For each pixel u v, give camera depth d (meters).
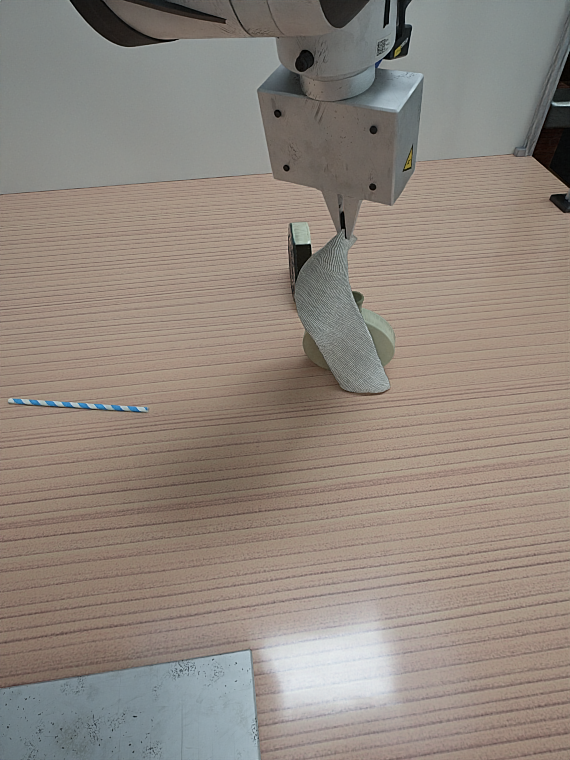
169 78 0.959
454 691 0.425
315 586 0.488
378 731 0.406
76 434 0.623
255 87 0.991
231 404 0.653
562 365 0.691
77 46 0.900
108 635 0.460
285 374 0.689
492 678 0.431
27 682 0.435
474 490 0.558
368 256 0.887
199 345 0.733
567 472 0.572
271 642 0.454
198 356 0.717
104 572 0.501
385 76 0.372
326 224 0.967
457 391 0.661
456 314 0.771
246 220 0.983
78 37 0.890
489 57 1.010
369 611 0.471
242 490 0.564
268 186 1.083
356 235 0.937
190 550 0.516
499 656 0.443
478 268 0.855
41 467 0.590
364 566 0.501
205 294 0.819
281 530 0.529
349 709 0.417
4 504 0.557
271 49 0.946
